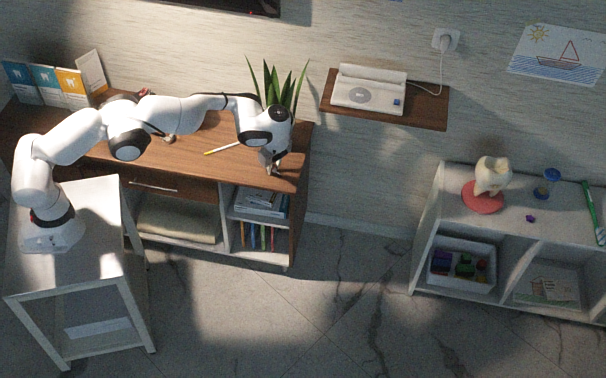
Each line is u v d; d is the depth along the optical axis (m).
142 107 1.660
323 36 2.026
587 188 2.274
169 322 2.555
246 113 1.851
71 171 2.321
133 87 2.418
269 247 2.649
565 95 2.017
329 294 2.666
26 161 1.721
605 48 1.844
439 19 1.883
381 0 1.871
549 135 2.172
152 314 2.576
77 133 1.639
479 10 1.830
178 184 2.244
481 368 2.474
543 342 2.556
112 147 1.645
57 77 2.188
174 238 2.648
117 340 2.341
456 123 2.217
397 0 1.858
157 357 2.456
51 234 1.930
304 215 2.754
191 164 2.181
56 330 2.372
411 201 2.638
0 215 2.873
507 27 1.857
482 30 1.883
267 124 1.823
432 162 2.411
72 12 2.168
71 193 2.135
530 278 2.643
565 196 2.274
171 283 2.673
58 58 2.373
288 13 1.981
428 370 2.460
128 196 2.634
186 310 2.593
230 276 2.706
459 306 2.650
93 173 2.301
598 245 2.133
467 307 2.648
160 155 2.203
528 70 1.965
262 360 2.463
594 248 2.138
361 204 2.729
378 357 2.488
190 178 2.197
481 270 2.672
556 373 2.471
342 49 2.053
